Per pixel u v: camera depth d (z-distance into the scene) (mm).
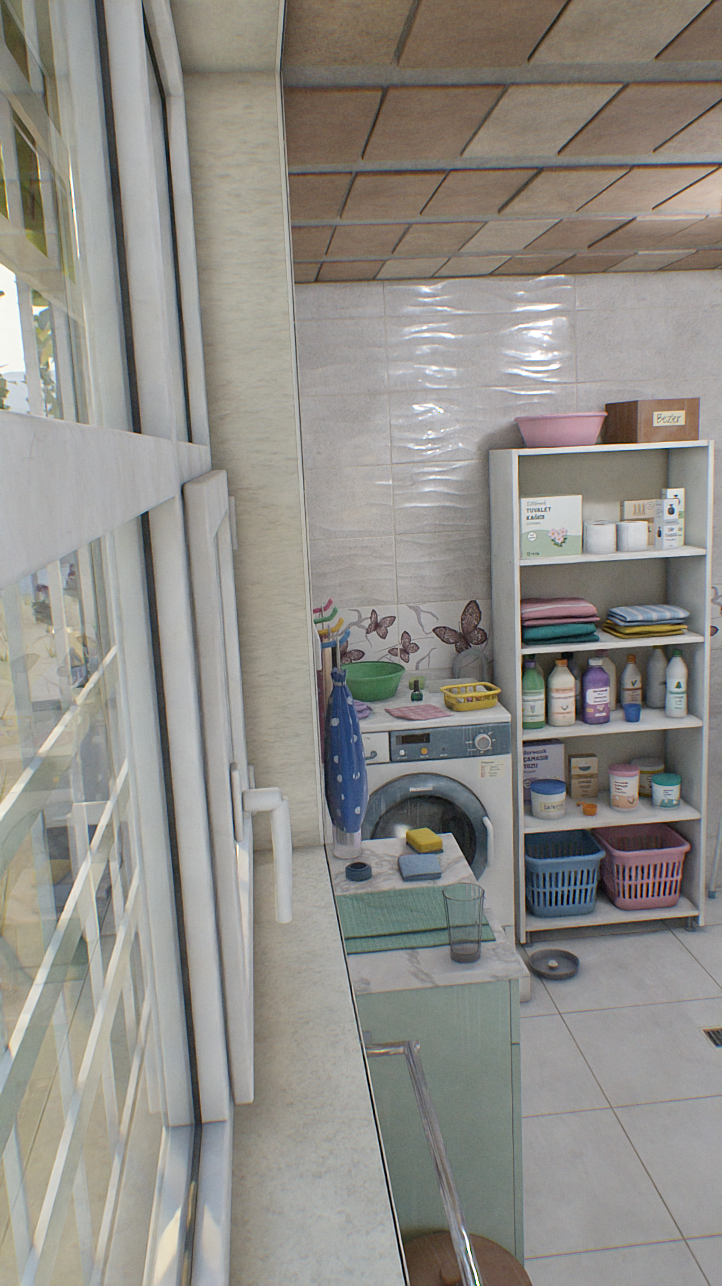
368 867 2252
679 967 3414
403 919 2025
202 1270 743
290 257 1475
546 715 3652
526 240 2875
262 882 1517
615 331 3525
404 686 3562
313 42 1408
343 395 3472
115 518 434
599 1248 2248
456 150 1953
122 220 752
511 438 3559
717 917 3751
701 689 3477
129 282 764
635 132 1893
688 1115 2672
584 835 3777
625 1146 2567
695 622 3489
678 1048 2964
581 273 3485
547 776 3704
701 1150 2539
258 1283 784
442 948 1919
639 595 3706
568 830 3821
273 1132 958
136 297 767
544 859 3543
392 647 3659
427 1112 1130
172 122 1384
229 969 916
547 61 1511
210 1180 835
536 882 3580
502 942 1931
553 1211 2363
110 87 734
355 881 2236
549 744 3688
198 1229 783
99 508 392
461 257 3111
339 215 2479
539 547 3358
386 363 3466
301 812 1639
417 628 3654
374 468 3530
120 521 452
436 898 2111
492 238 2823
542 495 3437
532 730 3472
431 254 3045
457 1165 1915
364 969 1856
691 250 3178
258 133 1439
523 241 2887
